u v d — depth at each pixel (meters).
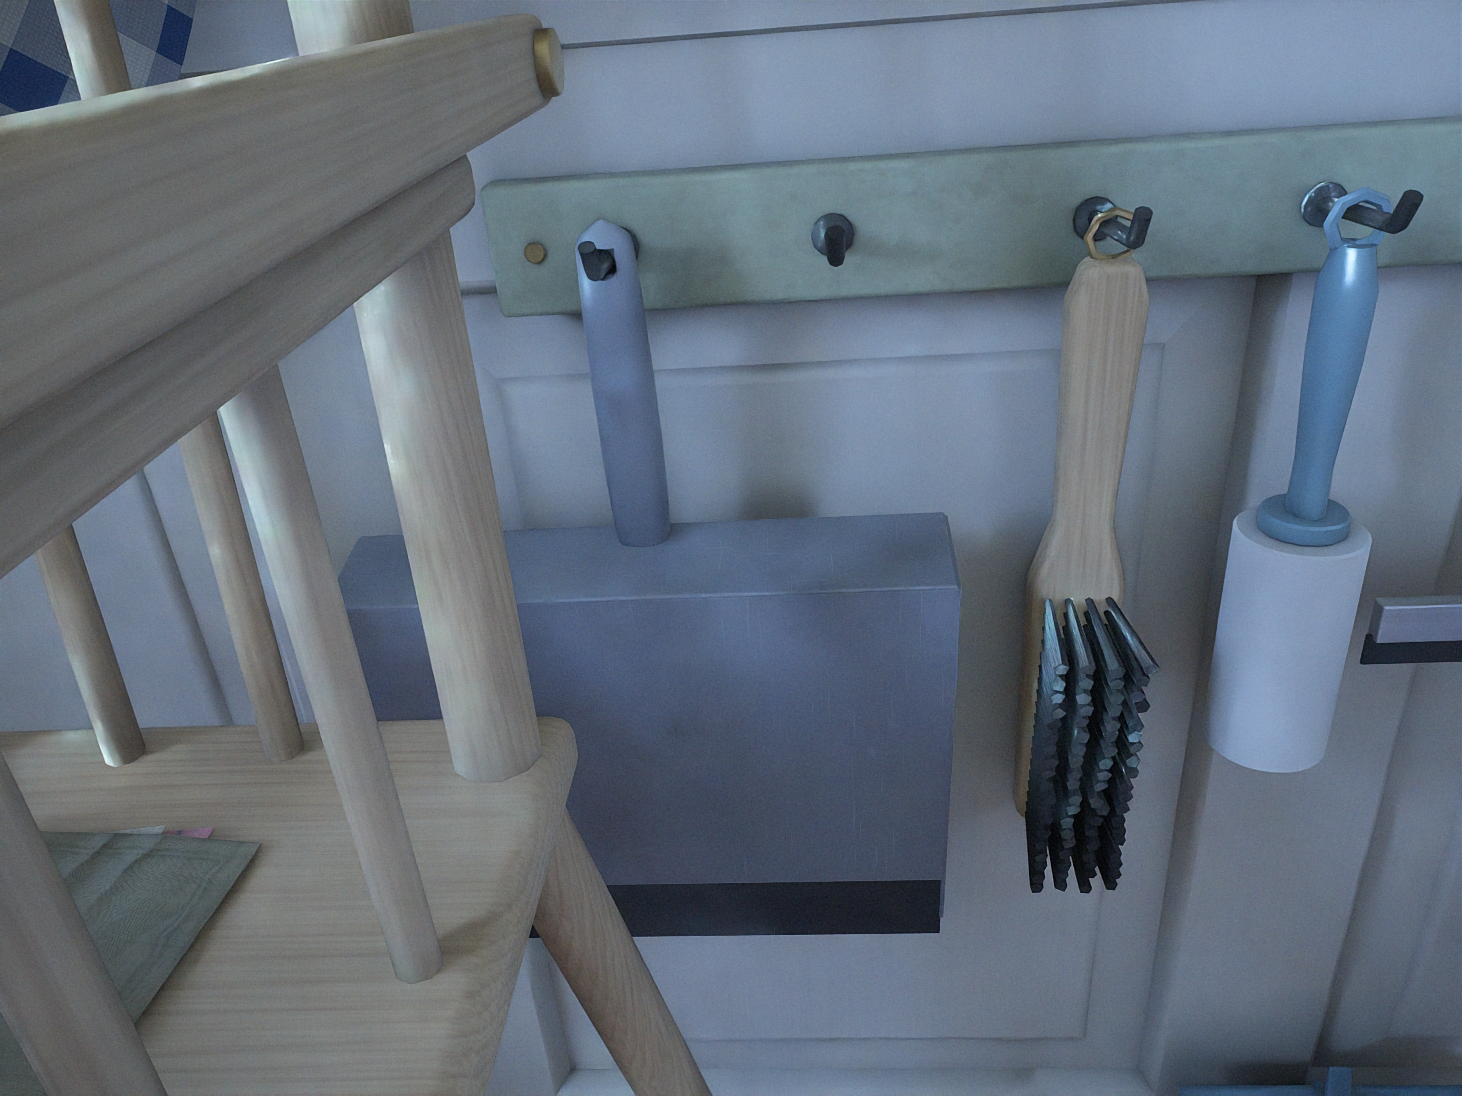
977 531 0.485
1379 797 0.540
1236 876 0.568
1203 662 0.520
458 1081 0.243
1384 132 0.383
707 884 0.520
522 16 0.265
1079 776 0.445
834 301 0.449
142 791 0.337
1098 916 0.594
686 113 0.407
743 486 0.480
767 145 0.411
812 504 0.483
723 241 0.412
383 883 0.249
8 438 0.113
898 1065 0.670
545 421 0.471
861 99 0.402
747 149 0.412
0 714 0.563
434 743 0.348
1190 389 0.456
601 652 0.433
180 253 0.113
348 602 0.427
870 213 0.405
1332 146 0.386
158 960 0.273
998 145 0.407
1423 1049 0.636
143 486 0.498
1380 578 0.483
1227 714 0.452
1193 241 0.404
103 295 0.100
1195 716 0.534
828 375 0.455
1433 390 0.442
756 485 0.480
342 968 0.270
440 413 0.286
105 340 0.101
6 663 0.547
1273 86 0.393
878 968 0.617
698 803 0.485
